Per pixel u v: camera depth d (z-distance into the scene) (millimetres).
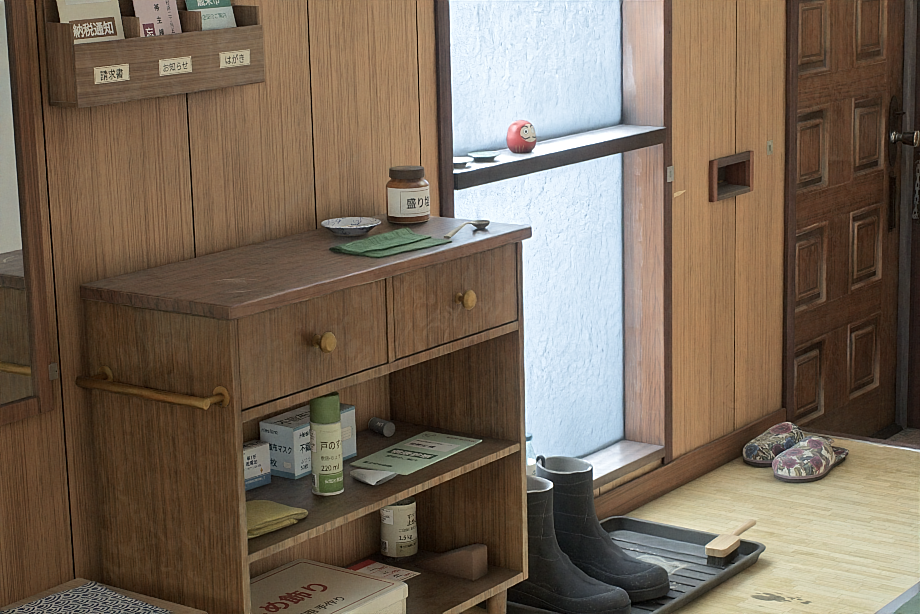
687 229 4736
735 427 5045
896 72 5805
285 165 3540
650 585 4018
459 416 3732
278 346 3079
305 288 3092
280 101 3511
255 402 3049
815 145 5432
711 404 4928
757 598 4062
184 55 3210
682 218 4711
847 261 5674
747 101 4910
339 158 3660
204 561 3110
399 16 3758
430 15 3835
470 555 3660
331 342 3130
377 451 3622
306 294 3095
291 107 3536
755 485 4818
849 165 5617
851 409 5805
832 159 5524
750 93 4918
